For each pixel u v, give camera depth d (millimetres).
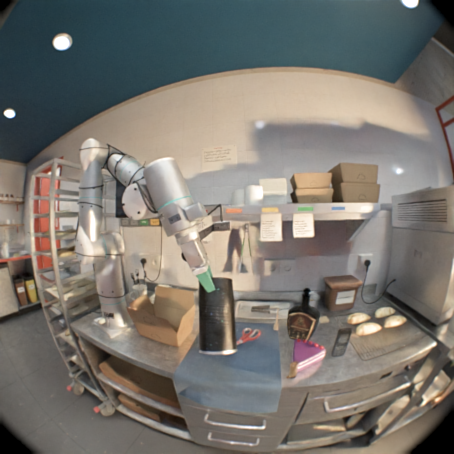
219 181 993
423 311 360
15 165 1535
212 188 1003
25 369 490
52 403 366
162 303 734
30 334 975
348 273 825
